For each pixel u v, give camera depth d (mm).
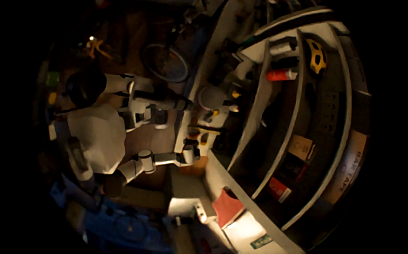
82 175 122
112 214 912
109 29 835
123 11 770
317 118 376
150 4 912
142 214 1253
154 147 1629
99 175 255
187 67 1025
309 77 334
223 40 784
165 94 341
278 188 319
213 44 770
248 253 271
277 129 648
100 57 969
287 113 593
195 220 995
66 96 432
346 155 96
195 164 1450
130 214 1161
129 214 1104
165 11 284
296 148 320
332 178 125
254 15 784
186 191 1158
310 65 296
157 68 1371
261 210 313
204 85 838
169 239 791
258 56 800
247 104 1010
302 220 192
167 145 1691
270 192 348
